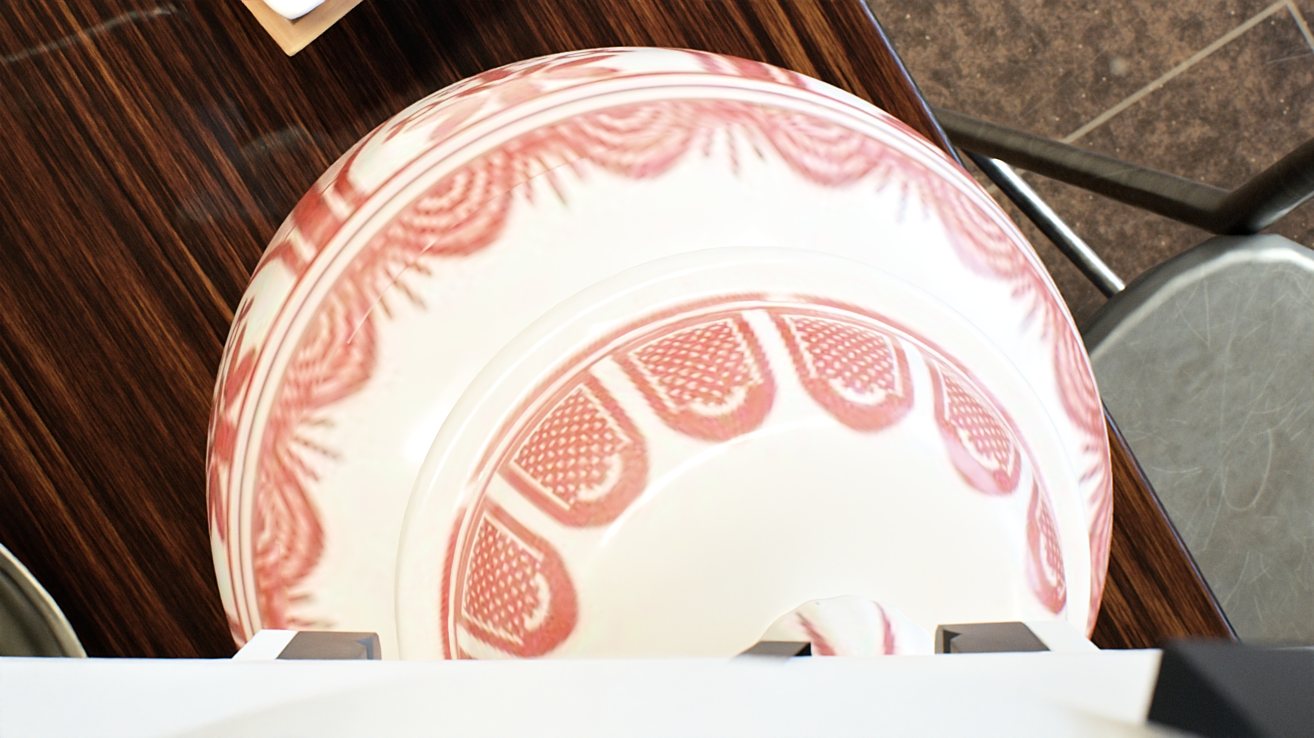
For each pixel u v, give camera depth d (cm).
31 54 50.1
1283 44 143.4
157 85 50.2
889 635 21.0
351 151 36.8
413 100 50.5
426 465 26.4
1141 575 52.0
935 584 23.1
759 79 31.6
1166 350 79.8
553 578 23.6
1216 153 143.7
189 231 50.5
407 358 28.7
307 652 18.4
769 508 23.1
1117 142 143.4
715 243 28.2
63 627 47.0
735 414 23.5
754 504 23.1
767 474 23.1
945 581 23.2
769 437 23.3
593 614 23.3
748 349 24.4
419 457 28.3
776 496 23.1
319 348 29.9
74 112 50.2
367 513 28.6
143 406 50.7
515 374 26.1
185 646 51.2
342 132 50.5
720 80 31.2
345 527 28.9
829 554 23.0
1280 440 80.6
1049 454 26.3
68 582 51.0
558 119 30.4
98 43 50.1
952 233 29.4
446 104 33.5
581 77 31.8
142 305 50.6
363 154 34.3
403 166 31.5
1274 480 80.8
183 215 50.5
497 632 24.4
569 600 23.4
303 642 18.9
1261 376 80.2
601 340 25.9
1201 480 80.6
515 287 28.4
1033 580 23.6
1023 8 142.5
